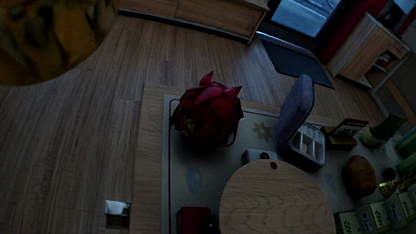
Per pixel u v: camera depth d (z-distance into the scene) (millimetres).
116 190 1018
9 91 1092
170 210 289
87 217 890
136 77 1514
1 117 982
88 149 1090
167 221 279
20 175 866
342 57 2540
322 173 425
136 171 308
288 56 2530
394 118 480
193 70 1760
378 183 473
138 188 294
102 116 1238
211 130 318
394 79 2526
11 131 967
